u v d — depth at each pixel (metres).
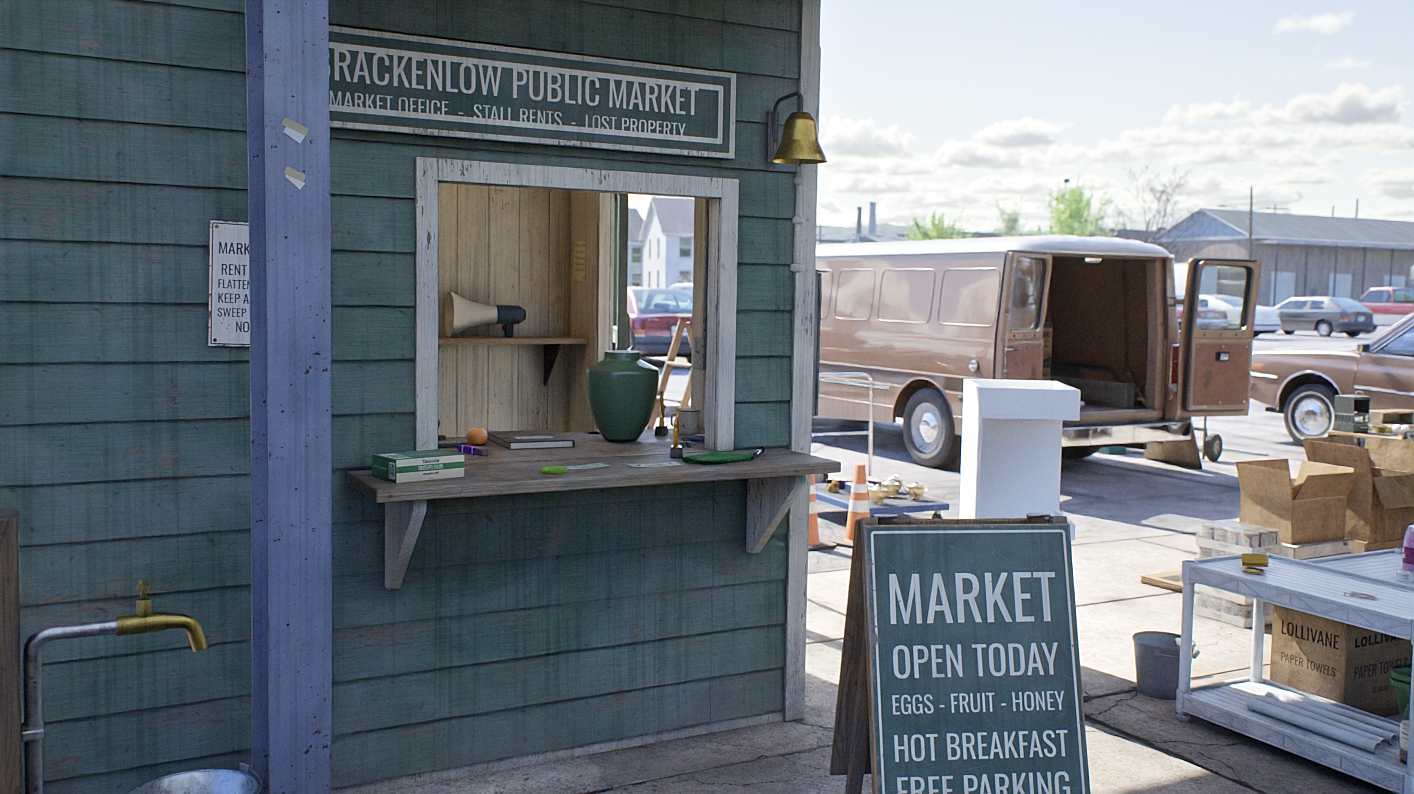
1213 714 4.126
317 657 2.949
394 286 3.423
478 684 3.628
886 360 10.599
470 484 3.211
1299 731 3.923
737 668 4.044
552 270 5.667
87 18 3.029
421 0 3.404
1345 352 11.740
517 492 3.273
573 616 3.758
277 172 2.825
